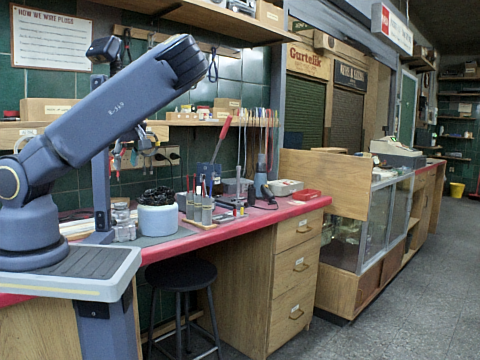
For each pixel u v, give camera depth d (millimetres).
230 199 1498
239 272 1638
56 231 517
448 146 6164
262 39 1865
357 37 2870
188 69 448
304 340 1815
